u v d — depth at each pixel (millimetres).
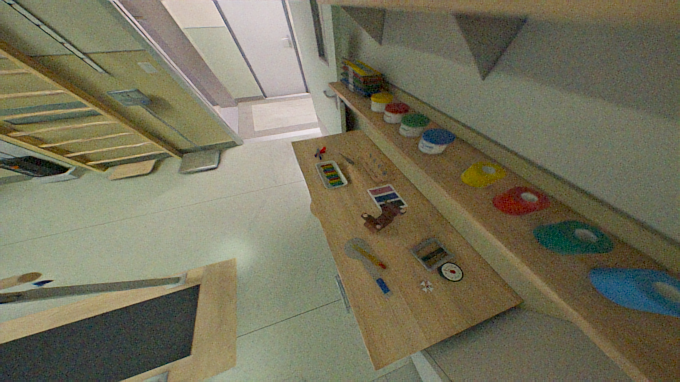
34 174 1757
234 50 2593
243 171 1981
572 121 308
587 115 290
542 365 354
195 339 982
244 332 1025
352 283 596
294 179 1889
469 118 483
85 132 1662
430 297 567
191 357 933
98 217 1574
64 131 1604
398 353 478
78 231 1480
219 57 2614
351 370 918
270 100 3357
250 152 2225
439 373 421
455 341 519
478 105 446
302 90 3529
